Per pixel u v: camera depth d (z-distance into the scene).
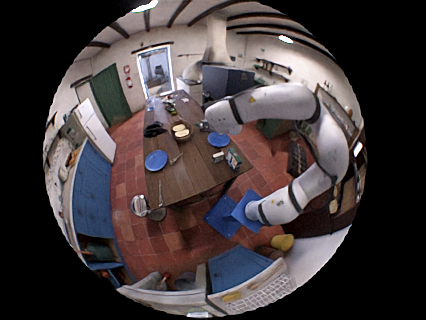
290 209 0.157
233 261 0.554
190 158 0.785
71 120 0.439
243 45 2.106
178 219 1.123
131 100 2.456
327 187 0.096
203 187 0.648
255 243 0.888
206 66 1.261
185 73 2.084
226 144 0.853
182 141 0.871
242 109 0.226
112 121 2.328
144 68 5.636
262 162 1.665
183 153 0.813
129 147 1.851
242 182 1.448
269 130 1.932
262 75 2.487
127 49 1.044
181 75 2.627
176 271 0.644
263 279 0.167
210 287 0.300
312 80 0.986
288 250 0.558
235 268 0.422
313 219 0.461
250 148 1.857
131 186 1.345
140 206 0.750
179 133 0.905
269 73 2.110
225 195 1.321
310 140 1.715
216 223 1.093
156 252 0.796
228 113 0.246
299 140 2.114
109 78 1.315
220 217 1.140
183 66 2.388
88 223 0.398
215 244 0.930
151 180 0.663
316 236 0.327
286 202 0.172
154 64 5.797
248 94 0.208
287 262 0.358
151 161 0.754
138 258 0.661
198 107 1.285
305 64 0.850
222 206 1.229
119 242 0.734
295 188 0.184
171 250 0.849
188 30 1.305
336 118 0.755
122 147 1.853
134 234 0.897
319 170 0.118
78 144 0.712
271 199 0.229
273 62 1.648
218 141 0.889
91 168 0.885
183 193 0.620
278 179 1.450
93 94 1.261
